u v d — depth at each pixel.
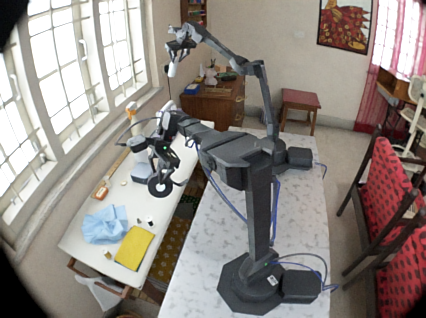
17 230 0.452
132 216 0.758
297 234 0.687
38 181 0.594
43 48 0.577
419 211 0.590
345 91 2.414
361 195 1.311
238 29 2.270
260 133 1.181
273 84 2.596
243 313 0.471
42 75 0.611
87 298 0.737
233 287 0.513
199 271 0.587
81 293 0.703
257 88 2.673
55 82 0.702
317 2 1.865
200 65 2.001
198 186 1.922
